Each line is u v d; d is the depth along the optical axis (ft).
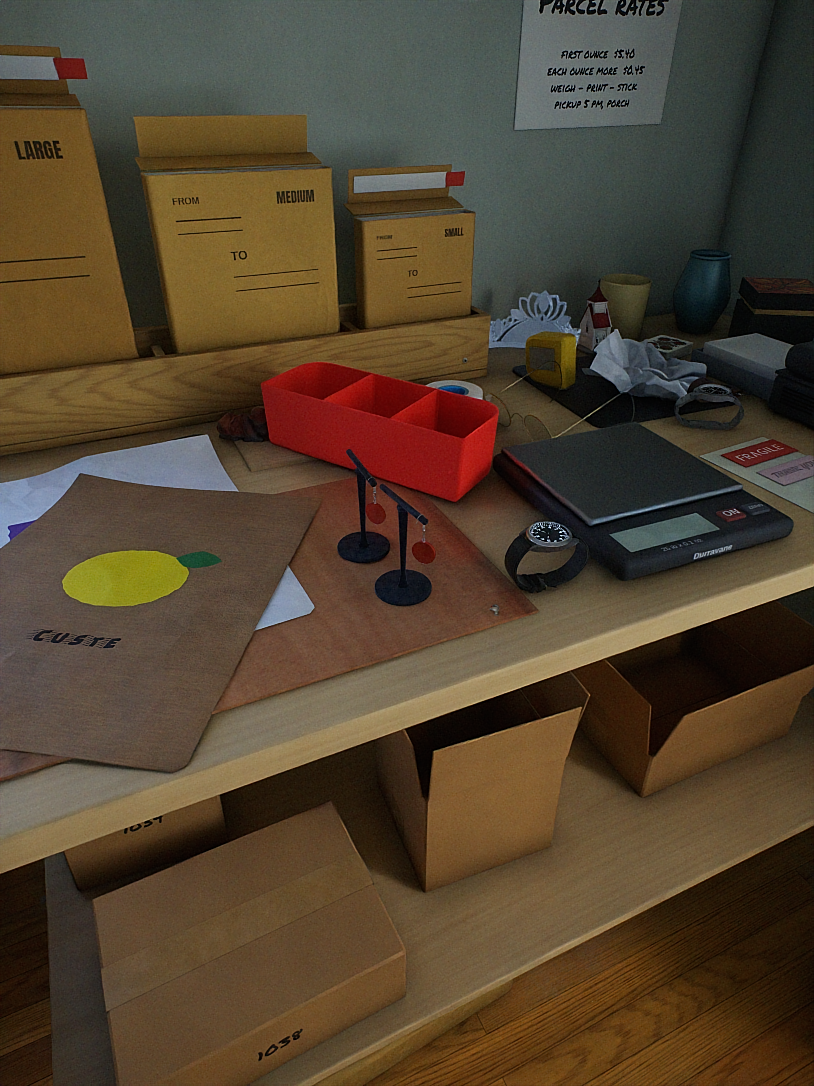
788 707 3.892
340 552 2.220
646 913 4.221
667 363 3.651
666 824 3.574
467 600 2.043
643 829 3.550
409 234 3.109
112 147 2.978
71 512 2.441
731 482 2.418
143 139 2.726
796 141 3.959
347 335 3.153
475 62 3.410
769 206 4.181
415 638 1.906
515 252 3.979
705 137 4.133
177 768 1.557
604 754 3.914
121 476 2.630
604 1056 3.624
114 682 1.759
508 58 3.464
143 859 3.311
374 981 2.733
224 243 2.816
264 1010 2.568
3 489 2.559
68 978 2.976
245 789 3.733
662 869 3.376
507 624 1.970
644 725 3.446
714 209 4.406
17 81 2.504
